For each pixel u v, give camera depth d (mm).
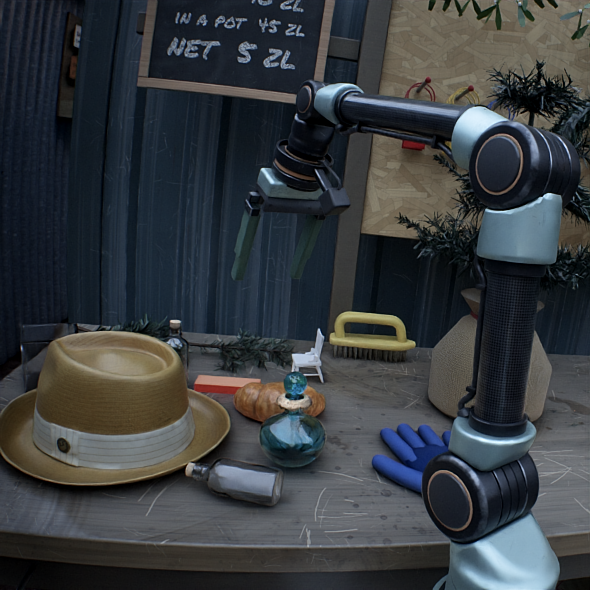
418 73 998
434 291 1326
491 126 373
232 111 1112
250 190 1164
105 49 977
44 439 509
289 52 930
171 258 1149
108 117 1024
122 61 1004
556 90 704
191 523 471
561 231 1161
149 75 869
